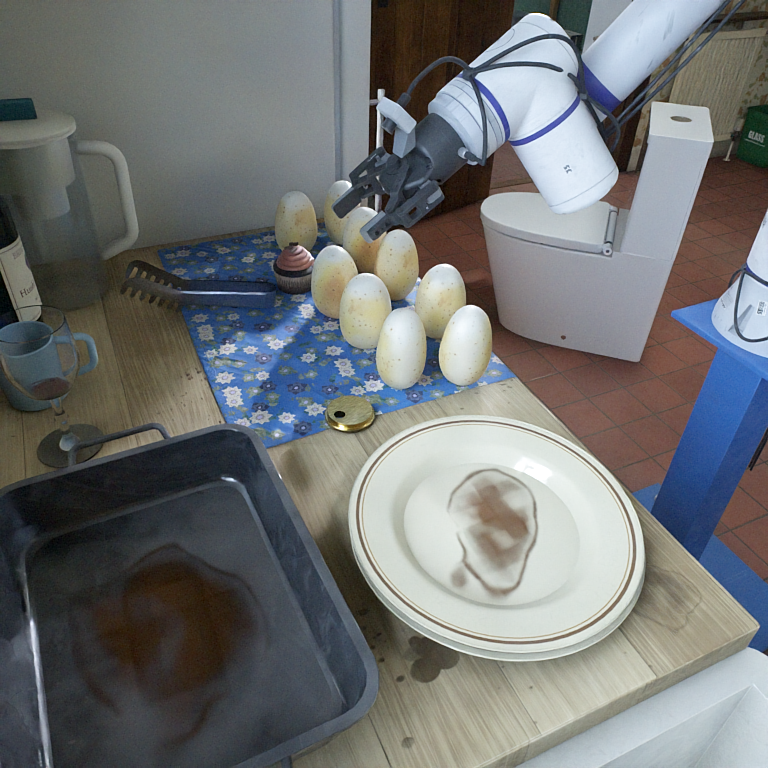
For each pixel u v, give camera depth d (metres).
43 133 0.789
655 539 0.637
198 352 0.851
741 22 3.652
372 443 0.730
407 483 0.651
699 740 0.608
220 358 0.842
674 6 0.851
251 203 1.133
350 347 0.869
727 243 3.198
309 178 1.151
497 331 2.551
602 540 0.601
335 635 0.510
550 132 0.831
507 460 0.685
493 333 2.540
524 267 2.334
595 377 2.340
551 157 0.850
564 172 0.859
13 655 0.497
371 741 0.485
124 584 0.579
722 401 1.288
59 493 0.610
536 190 3.647
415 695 0.513
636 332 2.341
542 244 2.260
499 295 2.499
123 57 0.932
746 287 1.151
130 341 0.868
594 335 2.404
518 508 0.642
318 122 1.101
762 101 4.062
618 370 2.376
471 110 0.792
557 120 0.824
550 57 0.796
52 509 0.613
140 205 1.058
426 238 3.154
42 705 0.495
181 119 1.010
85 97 0.941
